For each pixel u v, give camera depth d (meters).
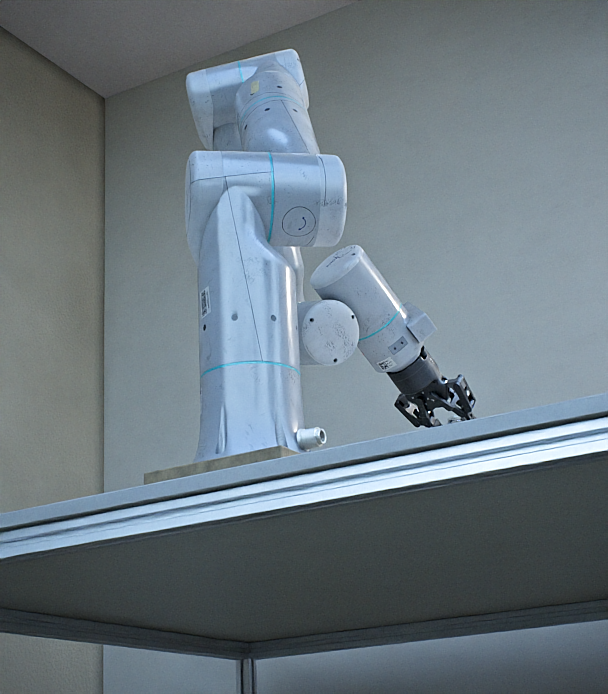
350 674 2.813
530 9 3.042
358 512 1.537
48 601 2.068
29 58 3.428
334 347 1.886
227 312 1.490
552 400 2.743
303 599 2.191
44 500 3.100
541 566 1.988
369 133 3.188
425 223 3.031
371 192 3.136
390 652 2.778
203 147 3.463
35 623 2.182
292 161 1.573
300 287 2.003
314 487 1.333
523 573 2.045
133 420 3.330
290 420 1.460
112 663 3.153
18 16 3.310
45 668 2.977
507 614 2.473
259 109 1.730
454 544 1.771
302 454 1.331
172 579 1.927
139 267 3.465
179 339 3.324
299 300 2.002
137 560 1.762
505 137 2.981
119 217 3.555
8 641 2.888
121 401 3.369
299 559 1.820
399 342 1.945
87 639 2.286
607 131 2.849
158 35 3.424
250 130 1.708
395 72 3.198
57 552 1.506
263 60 1.907
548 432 1.208
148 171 3.545
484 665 2.661
